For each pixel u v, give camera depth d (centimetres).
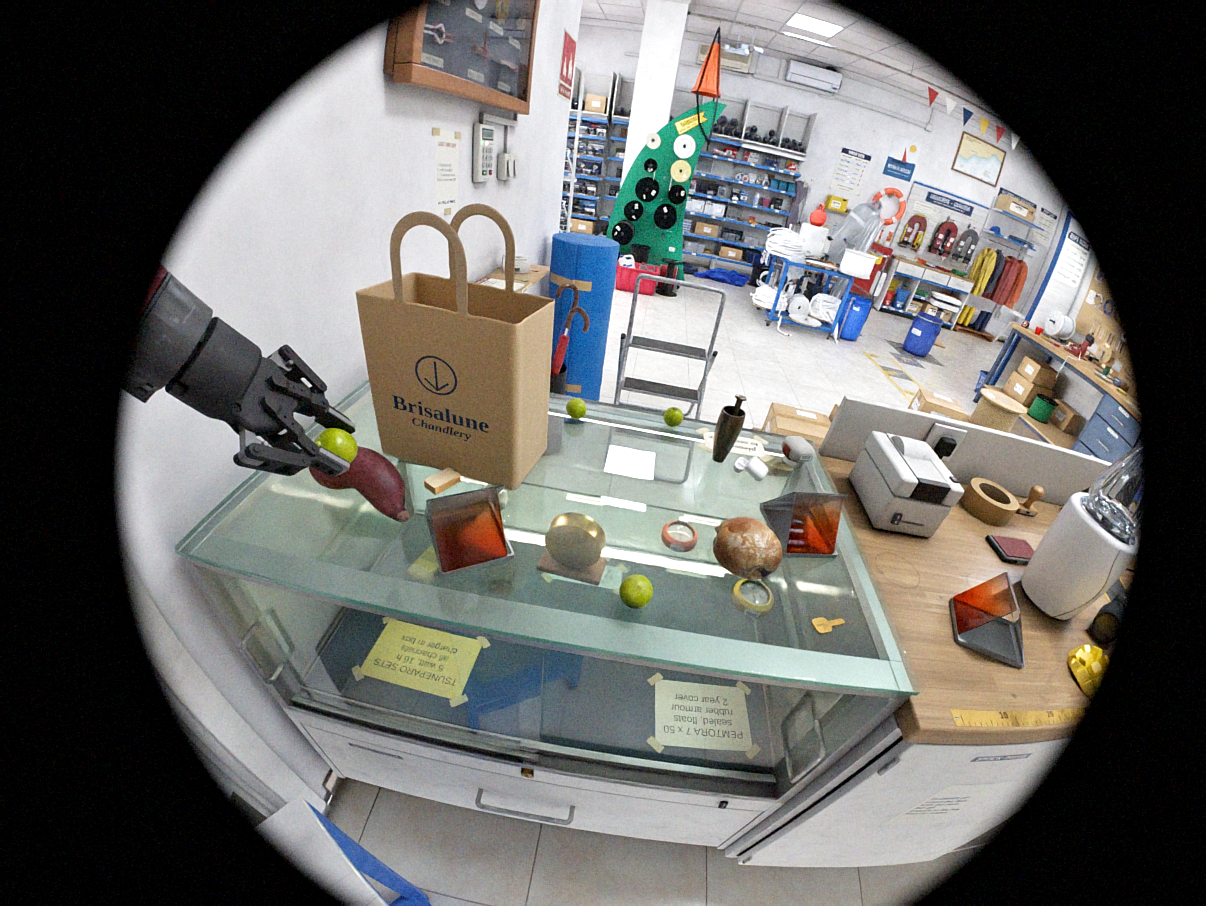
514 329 55.7
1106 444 275.5
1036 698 55.6
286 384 38.1
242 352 32.6
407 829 102.2
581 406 89.6
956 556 79.6
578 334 239.8
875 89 573.3
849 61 513.2
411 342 60.1
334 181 72.7
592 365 254.4
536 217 205.4
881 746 58.5
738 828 90.3
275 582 51.0
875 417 94.8
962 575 75.5
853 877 105.5
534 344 62.8
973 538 85.1
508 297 67.6
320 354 81.1
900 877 104.9
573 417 90.5
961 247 670.6
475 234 141.6
